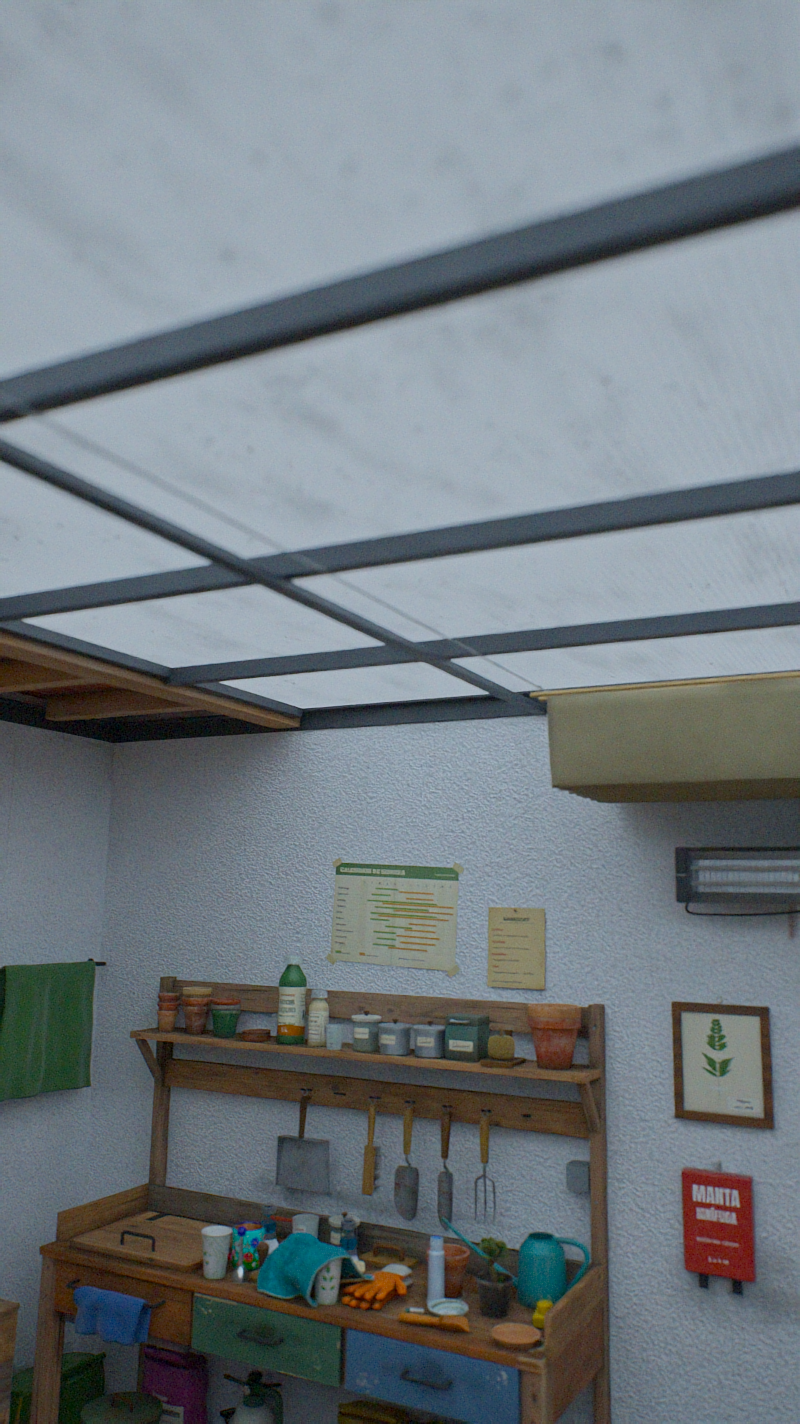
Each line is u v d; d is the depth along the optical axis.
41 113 0.837
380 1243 2.893
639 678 2.864
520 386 1.263
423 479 1.546
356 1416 2.808
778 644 2.466
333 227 0.972
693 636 2.409
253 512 1.692
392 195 0.926
